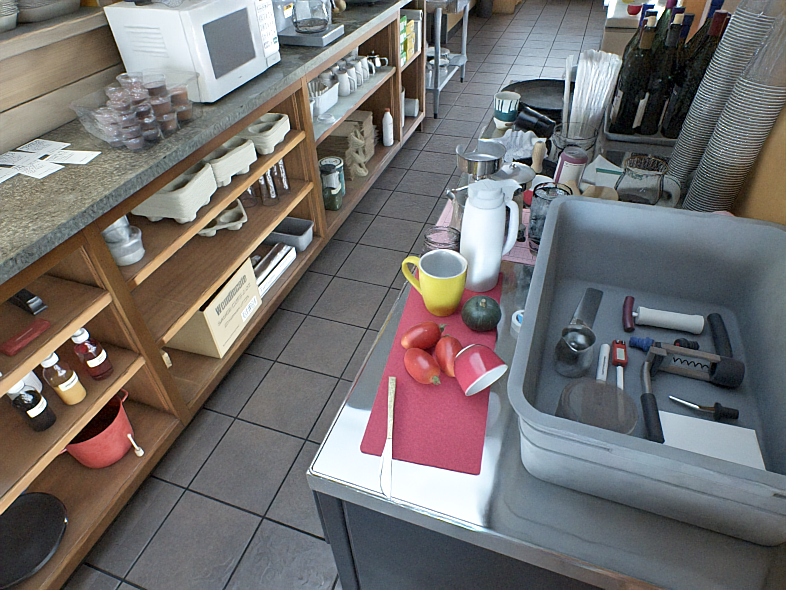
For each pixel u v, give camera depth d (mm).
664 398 799
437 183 3280
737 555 623
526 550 645
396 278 2551
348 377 2072
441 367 837
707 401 792
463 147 3671
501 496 691
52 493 1562
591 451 602
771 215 971
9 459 1291
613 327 922
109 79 1749
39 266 1154
